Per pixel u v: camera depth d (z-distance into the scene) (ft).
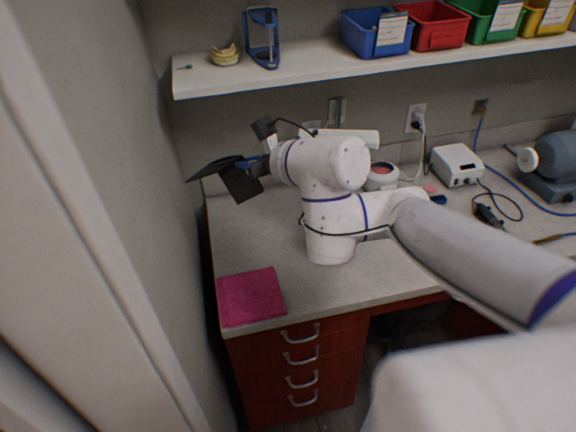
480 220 4.218
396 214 2.246
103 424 1.954
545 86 4.835
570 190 4.271
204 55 3.572
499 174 4.807
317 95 4.237
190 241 3.952
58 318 1.364
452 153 4.733
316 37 3.800
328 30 3.803
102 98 1.709
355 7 3.716
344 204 2.421
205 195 4.726
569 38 3.479
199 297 3.841
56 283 1.253
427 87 4.473
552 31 3.472
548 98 4.972
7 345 1.499
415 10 3.705
